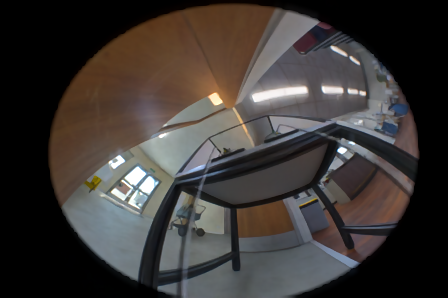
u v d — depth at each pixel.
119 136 0.101
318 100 1.591
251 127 1.427
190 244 0.362
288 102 1.913
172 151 2.399
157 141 2.092
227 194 0.429
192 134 2.067
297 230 0.345
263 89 1.691
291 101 1.872
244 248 0.321
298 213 0.539
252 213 0.786
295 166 0.291
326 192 1.548
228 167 0.247
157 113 0.190
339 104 1.311
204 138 2.172
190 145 2.292
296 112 2.124
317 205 0.572
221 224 1.665
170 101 0.172
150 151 2.332
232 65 0.096
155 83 0.059
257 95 1.784
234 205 0.604
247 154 0.238
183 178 0.291
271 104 2.021
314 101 1.668
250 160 0.231
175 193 0.253
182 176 0.307
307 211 0.596
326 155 0.246
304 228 0.323
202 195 0.376
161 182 2.686
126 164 1.411
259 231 0.510
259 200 0.560
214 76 0.137
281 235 0.360
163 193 2.440
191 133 2.045
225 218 1.859
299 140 0.192
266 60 0.091
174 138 2.094
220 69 0.106
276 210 0.695
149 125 0.227
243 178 0.318
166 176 3.098
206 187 0.367
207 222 1.823
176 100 0.189
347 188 0.568
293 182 0.394
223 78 0.165
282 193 0.505
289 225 0.438
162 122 0.305
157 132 0.393
